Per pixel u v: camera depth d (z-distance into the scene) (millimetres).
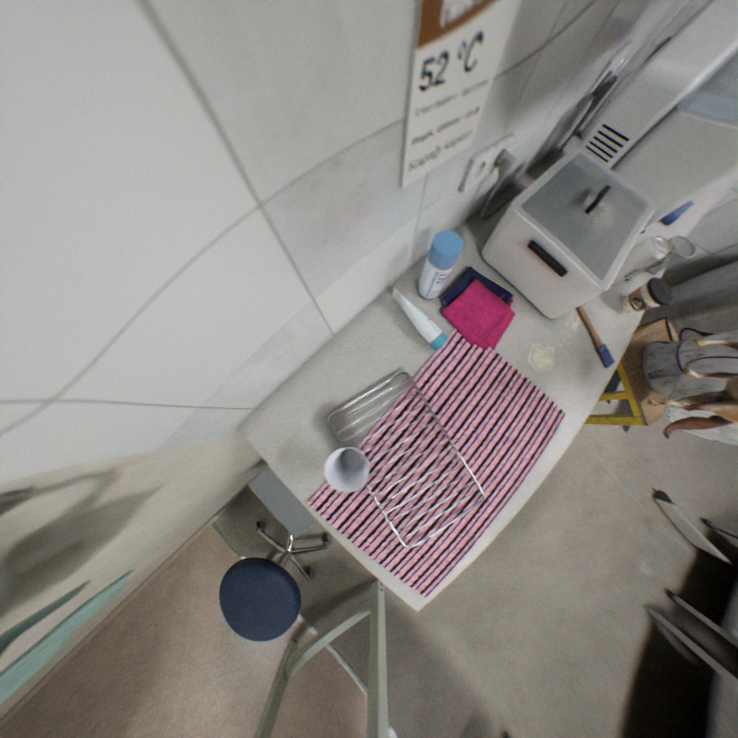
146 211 128
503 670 1078
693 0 560
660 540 1223
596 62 444
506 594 1173
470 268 609
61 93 84
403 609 1164
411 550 478
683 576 1185
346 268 394
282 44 112
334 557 1238
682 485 1296
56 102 85
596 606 1145
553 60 316
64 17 79
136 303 167
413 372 568
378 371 569
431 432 535
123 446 261
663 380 643
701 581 1183
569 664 1088
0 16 76
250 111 128
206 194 152
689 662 1110
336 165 220
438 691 1058
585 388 560
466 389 555
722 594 1175
